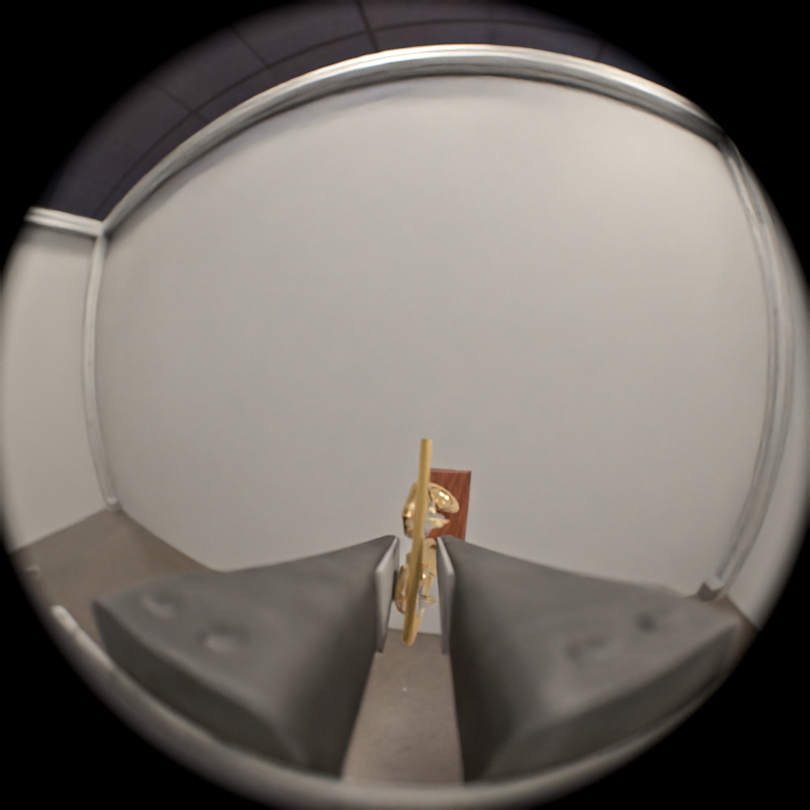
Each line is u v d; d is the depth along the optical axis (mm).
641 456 243
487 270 253
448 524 168
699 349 204
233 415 340
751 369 174
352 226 272
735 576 170
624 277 219
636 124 151
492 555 53
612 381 242
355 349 292
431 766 111
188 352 346
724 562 202
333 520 330
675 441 229
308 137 259
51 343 306
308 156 265
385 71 202
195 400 355
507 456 277
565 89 166
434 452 291
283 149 269
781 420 132
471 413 278
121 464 468
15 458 187
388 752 132
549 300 245
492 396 272
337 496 323
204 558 422
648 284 212
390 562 61
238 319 318
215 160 293
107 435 475
